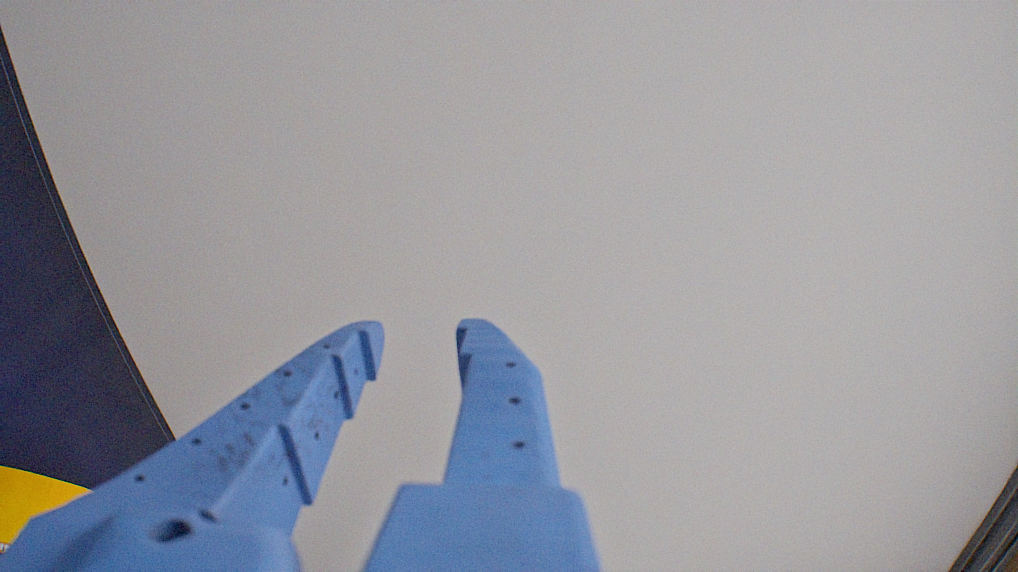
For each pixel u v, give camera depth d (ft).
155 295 1.119
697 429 1.224
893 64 0.812
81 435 1.030
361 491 1.392
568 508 0.169
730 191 0.943
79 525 0.178
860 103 0.849
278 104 0.905
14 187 0.892
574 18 0.819
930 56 0.797
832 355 1.107
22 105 0.903
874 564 1.506
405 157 0.944
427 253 1.034
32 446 0.897
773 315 1.064
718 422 1.211
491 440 0.255
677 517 1.387
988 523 1.372
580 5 0.809
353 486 1.384
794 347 1.100
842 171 0.910
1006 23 0.753
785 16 0.793
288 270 1.068
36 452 0.905
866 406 1.175
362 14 0.829
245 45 0.856
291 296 1.099
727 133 0.893
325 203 0.993
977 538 1.415
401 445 1.294
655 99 0.873
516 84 0.874
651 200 0.960
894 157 0.889
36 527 0.175
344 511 1.442
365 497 1.404
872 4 0.769
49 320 0.973
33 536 0.171
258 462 0.245
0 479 0.643
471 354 0.324
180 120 0.924
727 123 0.885
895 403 1.169
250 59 0.868
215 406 1.273
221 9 0.827
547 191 0.962
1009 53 0.776
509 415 0.271
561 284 1.053
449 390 1.198
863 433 1.218
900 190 0.918
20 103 0.897
